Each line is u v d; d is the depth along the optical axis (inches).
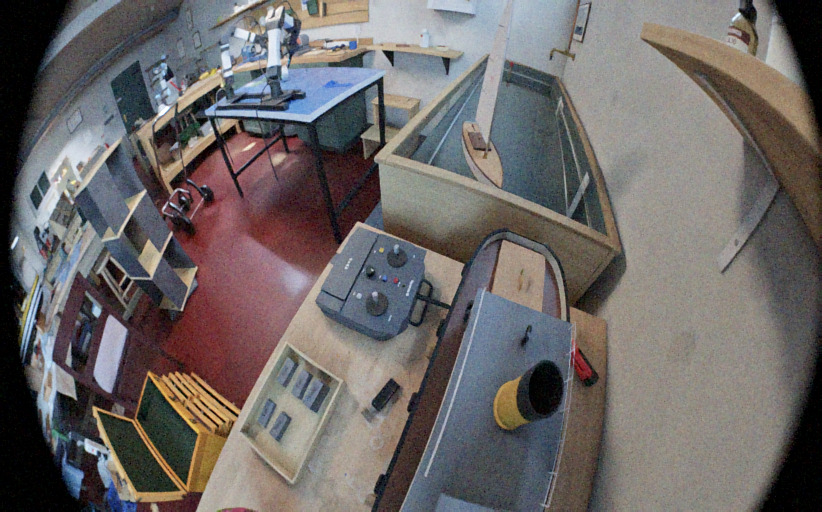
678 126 9.41
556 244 17.84
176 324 40.54
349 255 16.97
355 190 59.99
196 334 40.60
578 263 17.92
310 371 13.35
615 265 17.16
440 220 21.71
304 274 54.11
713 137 5.78
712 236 6.13
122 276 43.51
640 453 6.72
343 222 64.60
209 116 47.28
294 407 11.83
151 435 15.27
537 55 52.62
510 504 5.07
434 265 18.94
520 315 9.34
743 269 3.53
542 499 5.00
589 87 30.72
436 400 9.38
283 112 37.15
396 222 24.37
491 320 9.21
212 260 53.87
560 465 10.12
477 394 7.49
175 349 36.69
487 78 22.31
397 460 7.69
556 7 40.88
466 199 19.01
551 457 5.90
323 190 48.34
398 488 6.94
